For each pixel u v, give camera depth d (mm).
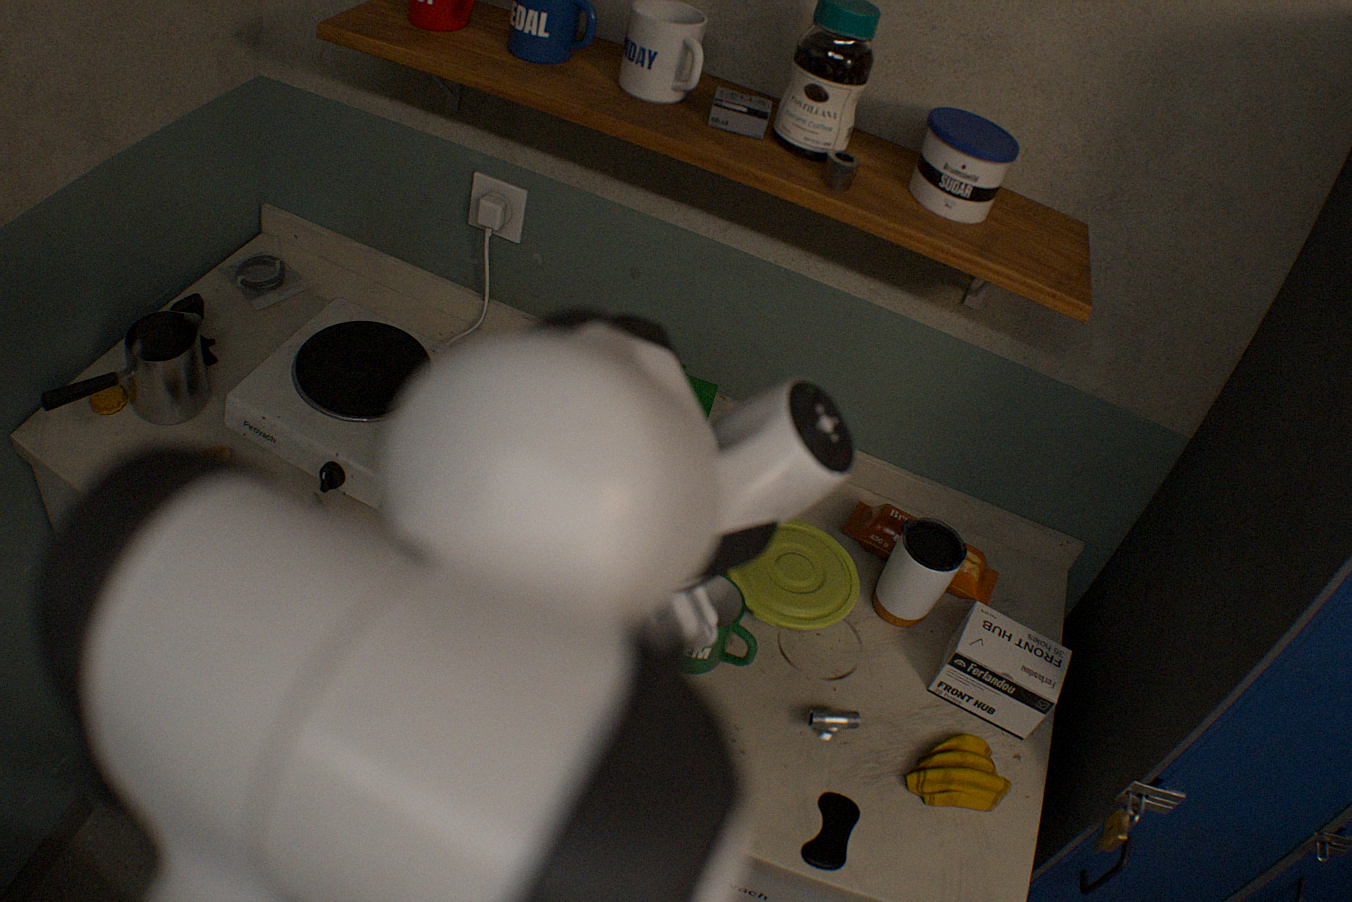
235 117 1329
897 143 1091
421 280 1420
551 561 264
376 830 188
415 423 281
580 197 1273
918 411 1267
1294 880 881
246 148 1389
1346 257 832
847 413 1307
